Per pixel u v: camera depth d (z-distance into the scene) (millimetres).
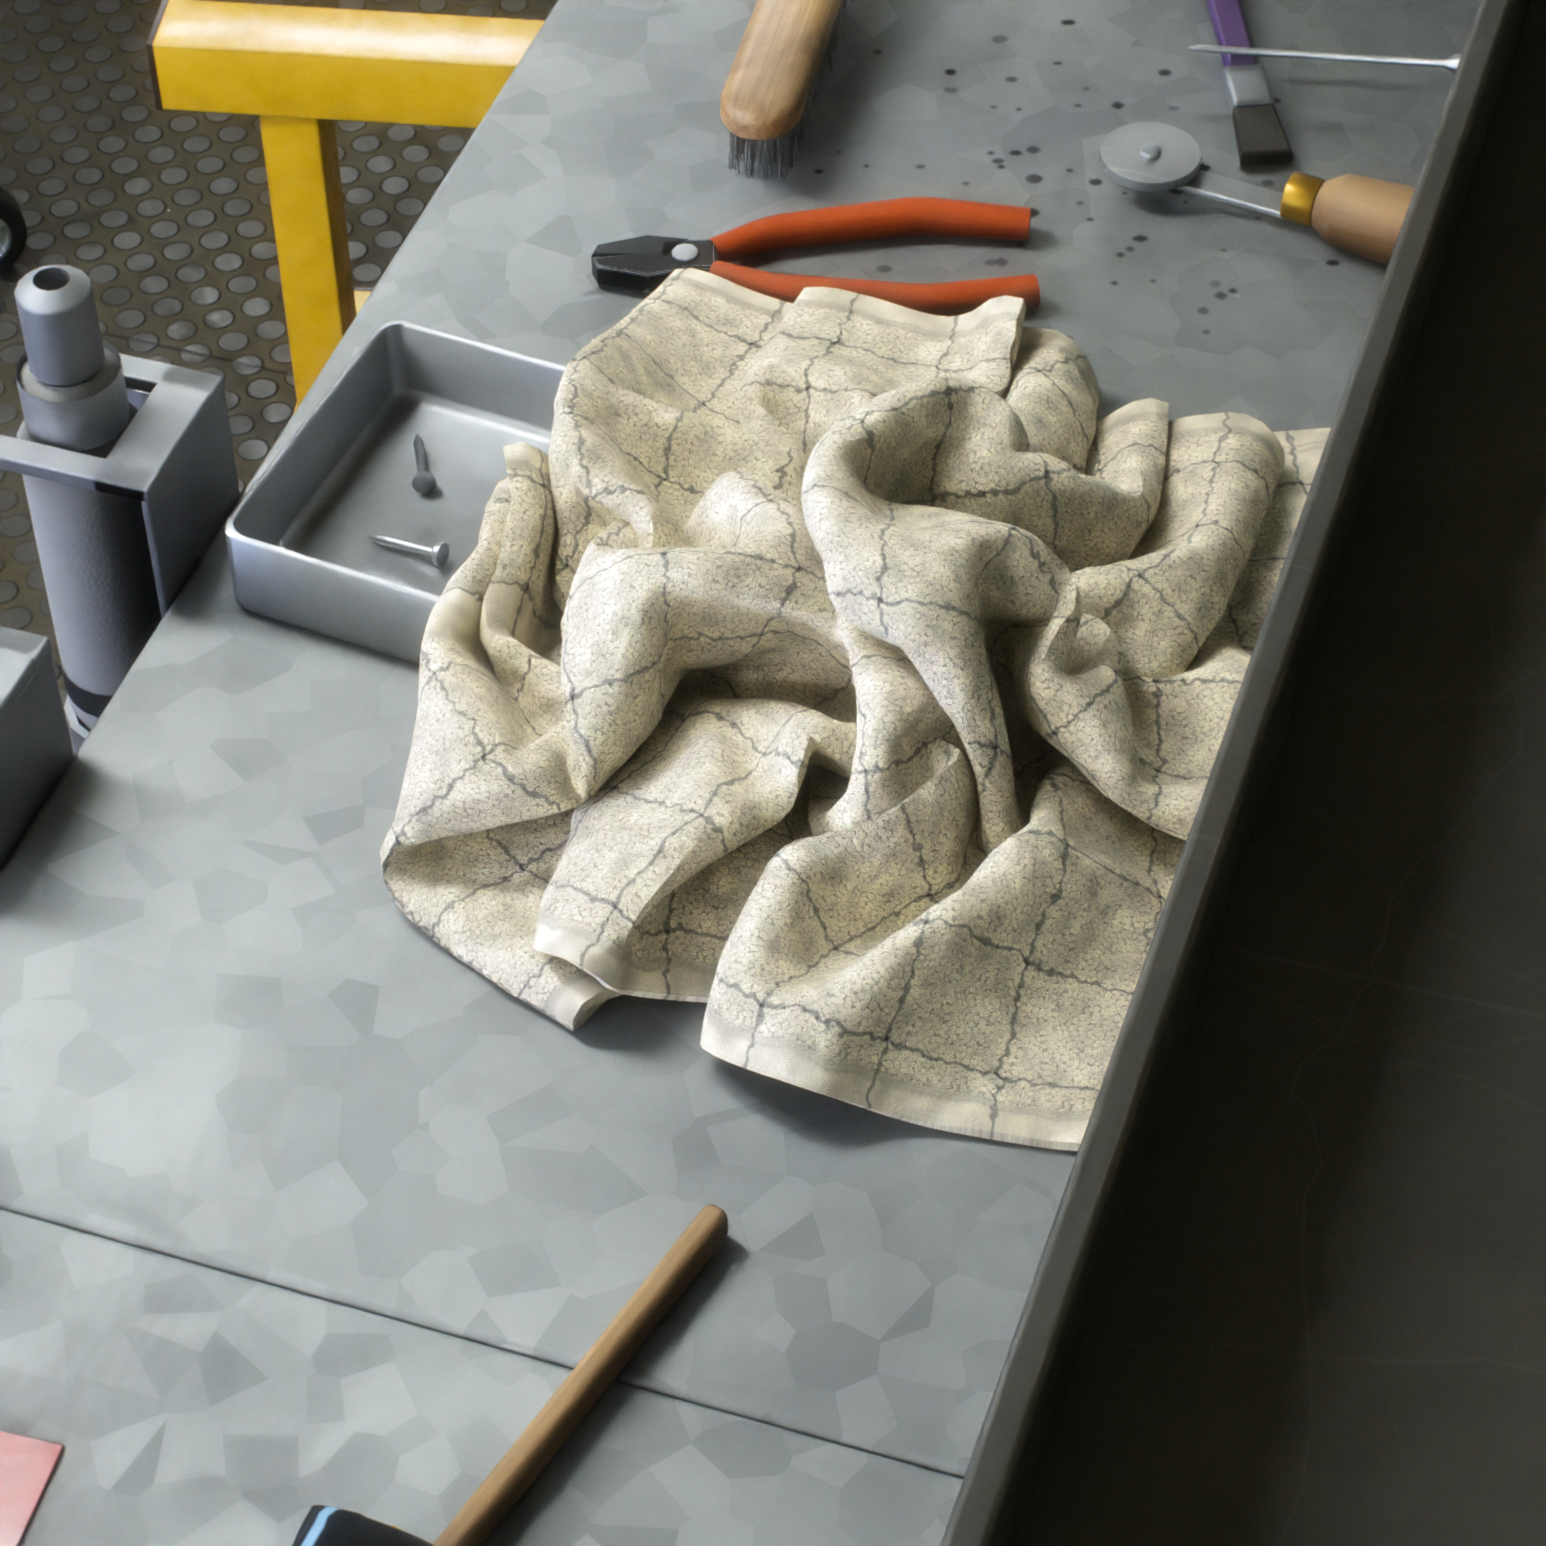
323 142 2423
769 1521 986
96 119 2898
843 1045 1066
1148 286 1338
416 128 2887
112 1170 1068
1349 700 383
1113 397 1297
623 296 1336
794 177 1383
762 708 1137
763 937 1084
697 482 1223
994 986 1091
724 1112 1080
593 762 1117
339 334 2533
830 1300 1035
